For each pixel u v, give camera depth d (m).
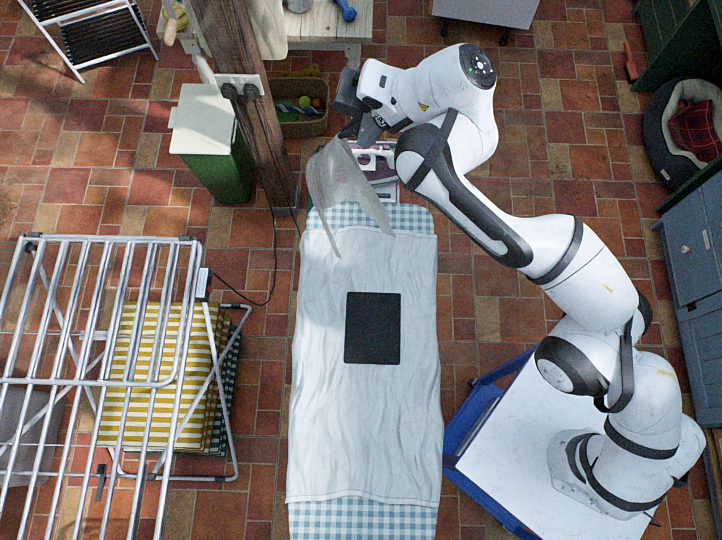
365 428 1.223
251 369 2.176
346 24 1.878
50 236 1.430
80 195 2.461
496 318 2.272
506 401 1.264
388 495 1.171
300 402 1.234
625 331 0.736
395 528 1.149
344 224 1.416
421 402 1.242
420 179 0.662
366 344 1.292
